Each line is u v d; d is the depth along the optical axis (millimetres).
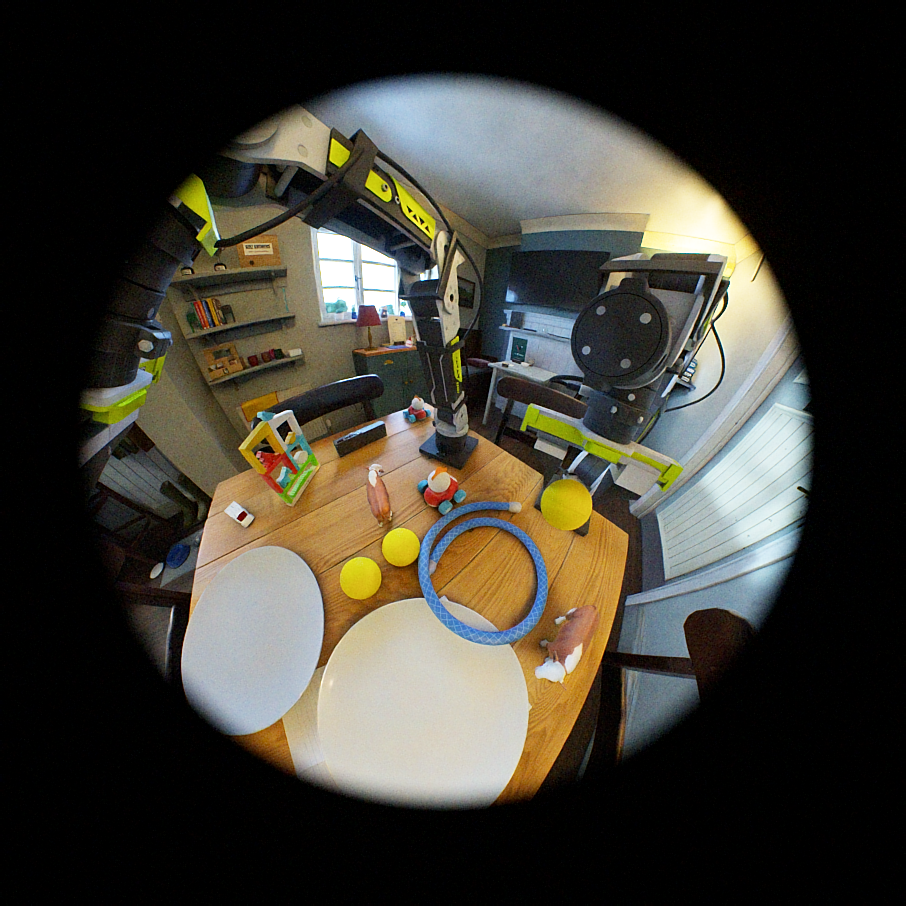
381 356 1368
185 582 385
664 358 56
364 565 204
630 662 124
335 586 210
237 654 85
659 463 108
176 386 396
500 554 279
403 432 575
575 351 97
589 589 210
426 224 109
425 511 348
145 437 333
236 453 863
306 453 365
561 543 290
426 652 149
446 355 262
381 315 1509
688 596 291
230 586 147
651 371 61
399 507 351
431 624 179
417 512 345
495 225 1281
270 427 255
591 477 262
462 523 315
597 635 148
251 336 791
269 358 904
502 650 146
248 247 429
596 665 115
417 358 1655
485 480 427
